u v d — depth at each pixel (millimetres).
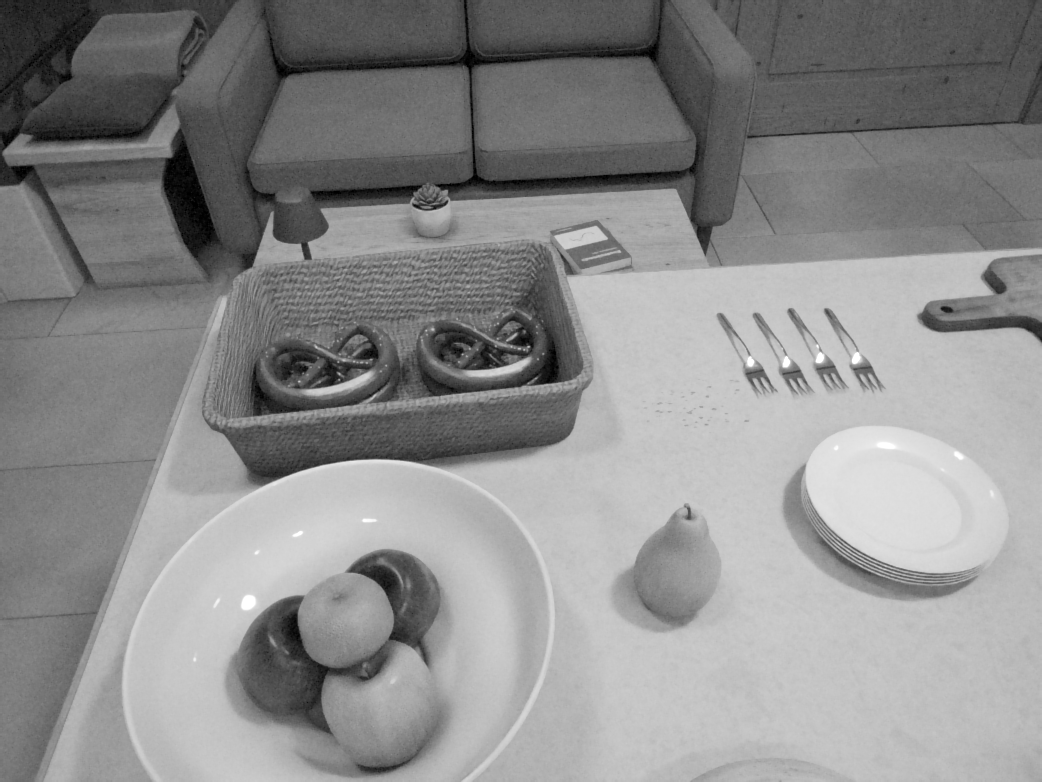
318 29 2287
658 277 992
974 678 591
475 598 611
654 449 774
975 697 581
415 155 1997
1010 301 905
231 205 2057
